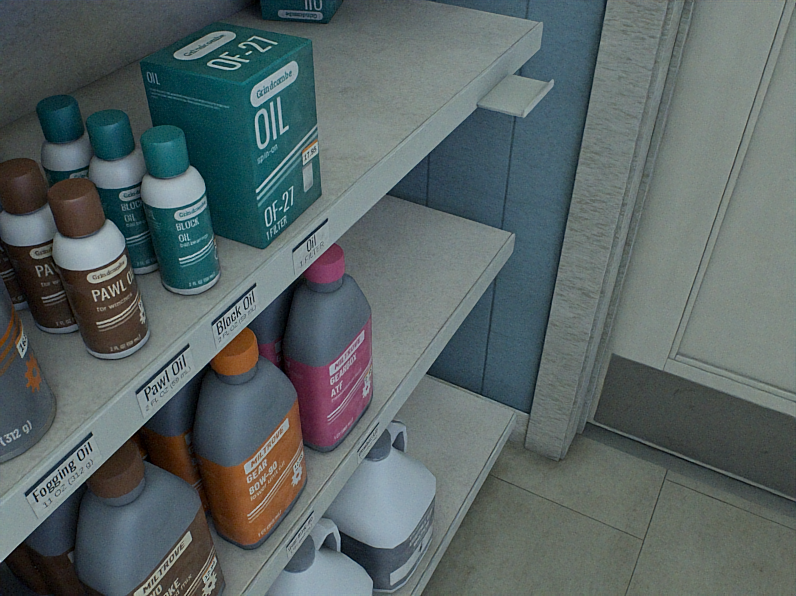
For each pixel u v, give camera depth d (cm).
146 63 47.4
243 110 46.0
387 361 89.7
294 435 68.2
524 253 118.7
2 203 40.4
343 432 78.6
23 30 66.6
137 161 46.2
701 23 95.8
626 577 123.6
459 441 128.3
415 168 119.6
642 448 144.9
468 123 109.8
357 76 76.7
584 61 95.7
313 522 75.0
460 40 84.9
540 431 139.7
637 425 142.7
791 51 93.4
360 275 102.5
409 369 88.8
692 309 123.2
